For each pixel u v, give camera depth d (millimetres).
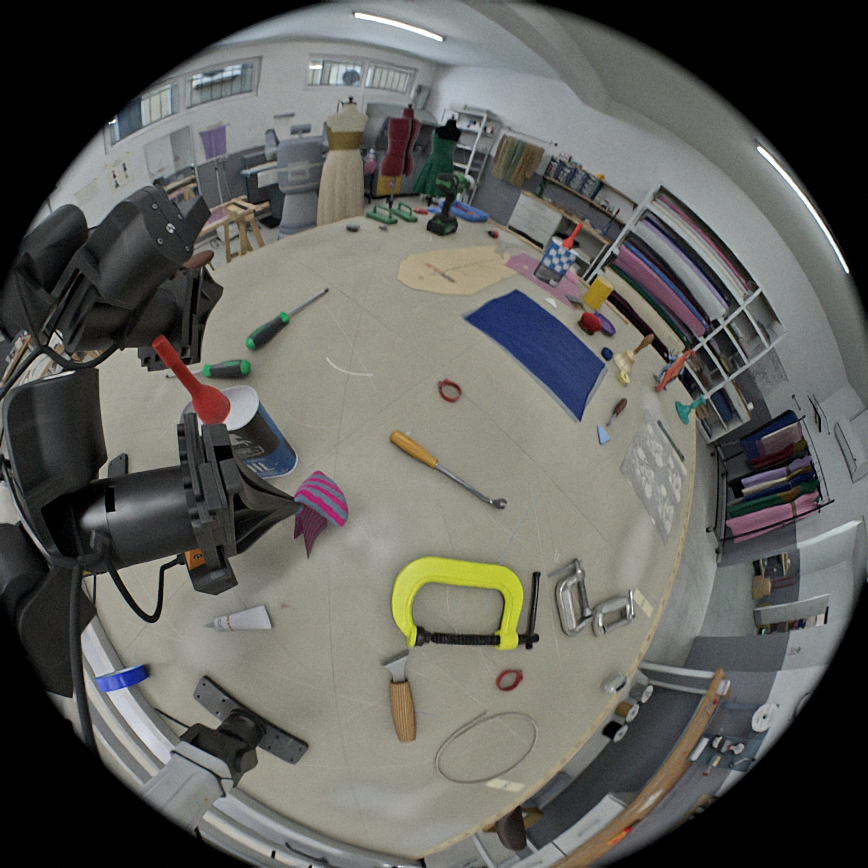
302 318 473
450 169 1651
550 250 644
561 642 328
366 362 459
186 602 231
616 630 348
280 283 508
